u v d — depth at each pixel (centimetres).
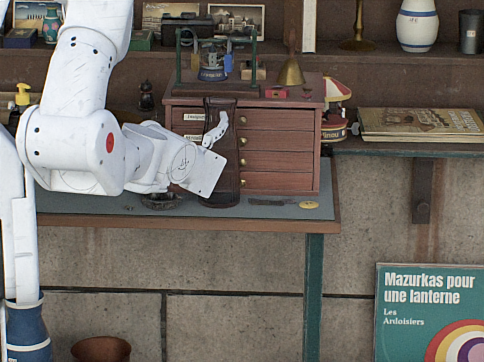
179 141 213.1
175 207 245.0
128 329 306.5
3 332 201.7
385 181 291.9
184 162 215.0
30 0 321.5
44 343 287.4
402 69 305.7
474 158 289.5
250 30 309.2
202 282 301.8
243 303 303.1
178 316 304.8
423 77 306.1
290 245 297.9
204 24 309.7
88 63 180.7
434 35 307.8
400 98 308.0
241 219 240.4
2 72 310.2
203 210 244.3
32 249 194.8
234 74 266.4
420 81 306.4
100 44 182.7
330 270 299.4
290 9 309.7
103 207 245.2
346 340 304.9
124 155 186.9
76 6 183.4
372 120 291.6
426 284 295.9
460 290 295.7
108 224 241.2
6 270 195.5
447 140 283.1
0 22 189.8
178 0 320.0
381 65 305.6
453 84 306.3
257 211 244.1
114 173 183.4
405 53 307.8
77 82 180.0
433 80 306.2
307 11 303.4
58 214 241.9
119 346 294.6
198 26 310.1
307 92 252.3
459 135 282.5
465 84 306.2
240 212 243.5
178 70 249.8
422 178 287.7
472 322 296.7
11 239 195.9
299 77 258.6
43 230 299.4
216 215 241.7
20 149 180.1
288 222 239.6
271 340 305.7
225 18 319.5
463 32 307.1
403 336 297.8
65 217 241.2
